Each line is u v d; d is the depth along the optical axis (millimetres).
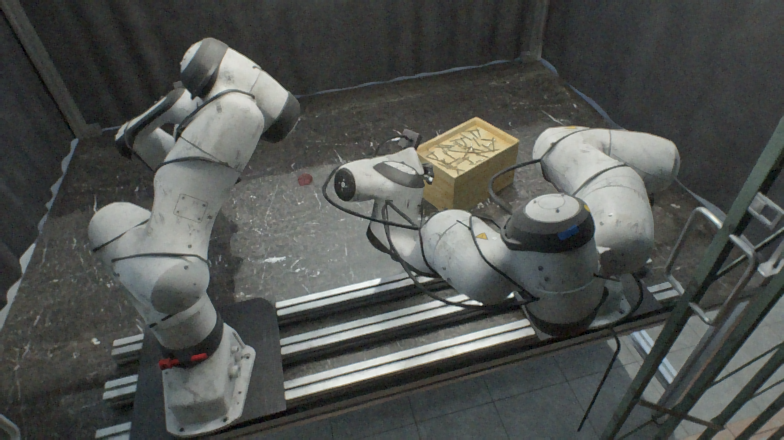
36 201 1430
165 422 919
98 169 1626
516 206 1387
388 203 908
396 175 946
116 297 1212
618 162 787
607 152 857
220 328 921
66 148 1693
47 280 1266
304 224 1375
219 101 758
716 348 1349
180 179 737
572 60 1836
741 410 1717
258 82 838
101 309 1186
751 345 1902
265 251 1304
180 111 987
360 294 1130
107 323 1154
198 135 744
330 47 1841
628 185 730
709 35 1241
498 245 687
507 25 1969
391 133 1698
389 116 1782
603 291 703
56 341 1123
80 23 1576
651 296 1077
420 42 1932
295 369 1040
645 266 1166
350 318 1130
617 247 664
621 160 853
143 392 967
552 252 617
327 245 1310
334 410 1026
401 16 1841
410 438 1705
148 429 911
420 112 1792
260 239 1339
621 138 864
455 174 1305
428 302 1153
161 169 753
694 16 1264
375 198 959
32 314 1185
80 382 1042
